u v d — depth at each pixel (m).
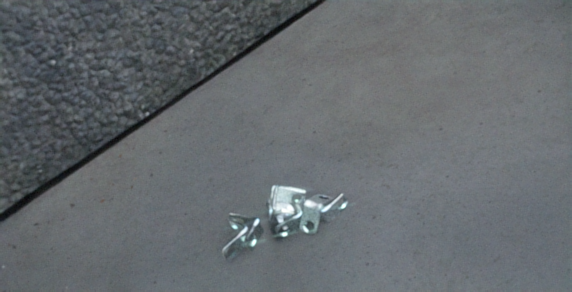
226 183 1.576
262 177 1.561
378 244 1.395
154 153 1.682
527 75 1.548
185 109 1.742
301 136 1.602
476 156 1.459
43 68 1.621
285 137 1.612
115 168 1.684
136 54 1.699
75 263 1.549
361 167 1.512
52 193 1.687
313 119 1.623
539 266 1.289
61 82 1.647
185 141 1.680
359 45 1.725
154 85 1.741
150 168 1.657
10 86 1.605
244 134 1.648
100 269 1.523
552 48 1.575
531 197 1.374
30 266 1.574
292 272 1.405
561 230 1.319
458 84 1.580
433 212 1.407
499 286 1.285
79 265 1.543
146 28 1.688
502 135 1.473
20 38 1.580
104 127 1.726
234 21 1.777
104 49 1.664
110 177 1.672
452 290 1.303
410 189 1.451
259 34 1.820
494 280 1.294
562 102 1.485
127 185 1.644
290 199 1.454
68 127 1.689
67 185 1.690
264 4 1.799
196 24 1.738
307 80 1.699
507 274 1.295
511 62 1.580
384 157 1.513
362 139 1.555
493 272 1.304
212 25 1.755
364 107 1.607
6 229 1.655
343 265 1.386
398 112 1.575
